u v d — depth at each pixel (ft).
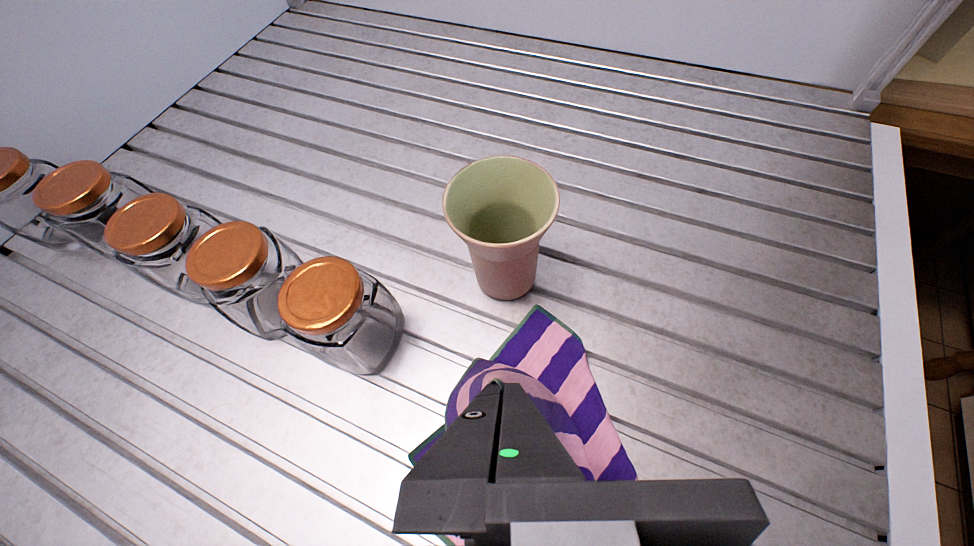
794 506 0.936
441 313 1.256
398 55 2.010
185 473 1.069
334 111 1.817
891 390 1.056
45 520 1.035
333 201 1.534
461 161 1.639
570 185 1.492
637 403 1.076
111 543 0.997
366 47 2.069
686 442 1.019
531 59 1.911
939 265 4.086
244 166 1.672
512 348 1.172
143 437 1.126
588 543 0.226
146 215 1.108
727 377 1.094
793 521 0.919
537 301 1.253
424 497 0.267
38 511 1.047
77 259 1.479
